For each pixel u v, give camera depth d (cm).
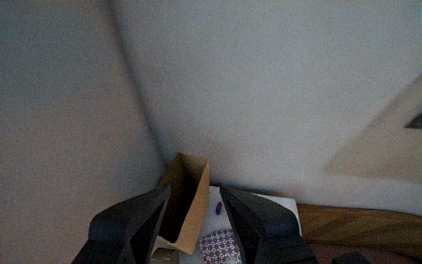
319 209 54.9
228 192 10.7
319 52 22.3
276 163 44.4
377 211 49.0
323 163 39.5
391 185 38.3
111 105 29.9
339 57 21.7
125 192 36.9
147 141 45.9
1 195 12.2
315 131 33.2
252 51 25.5
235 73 29.1
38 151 16.3
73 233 21.4
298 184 49.3
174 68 31.4
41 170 16.7
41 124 16.5
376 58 19.5
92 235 5.2
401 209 46.0
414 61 17.9
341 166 38.5
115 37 27.7
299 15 19.7
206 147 47.2
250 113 34.6
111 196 31.7
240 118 36.3
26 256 14.3
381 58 19.2
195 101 36.1
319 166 40.8
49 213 17.5
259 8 20.6
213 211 46.4
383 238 68.6
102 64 25.9
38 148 16.3
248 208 7.4
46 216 17.0
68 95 20.2
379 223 56.1
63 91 19.3
